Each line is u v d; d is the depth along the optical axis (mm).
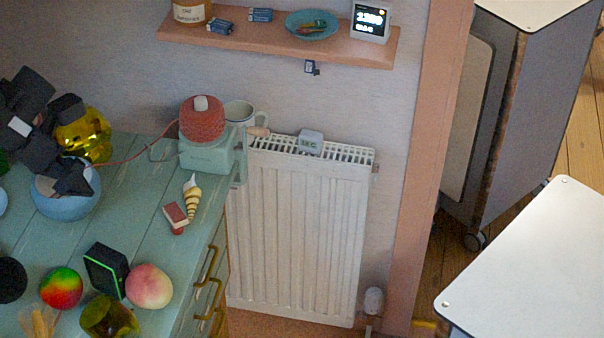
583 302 1226
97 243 1290
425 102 1598
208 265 1600
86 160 1457
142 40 1654
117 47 1681
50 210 1386
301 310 2059
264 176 1727
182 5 1441
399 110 1646
